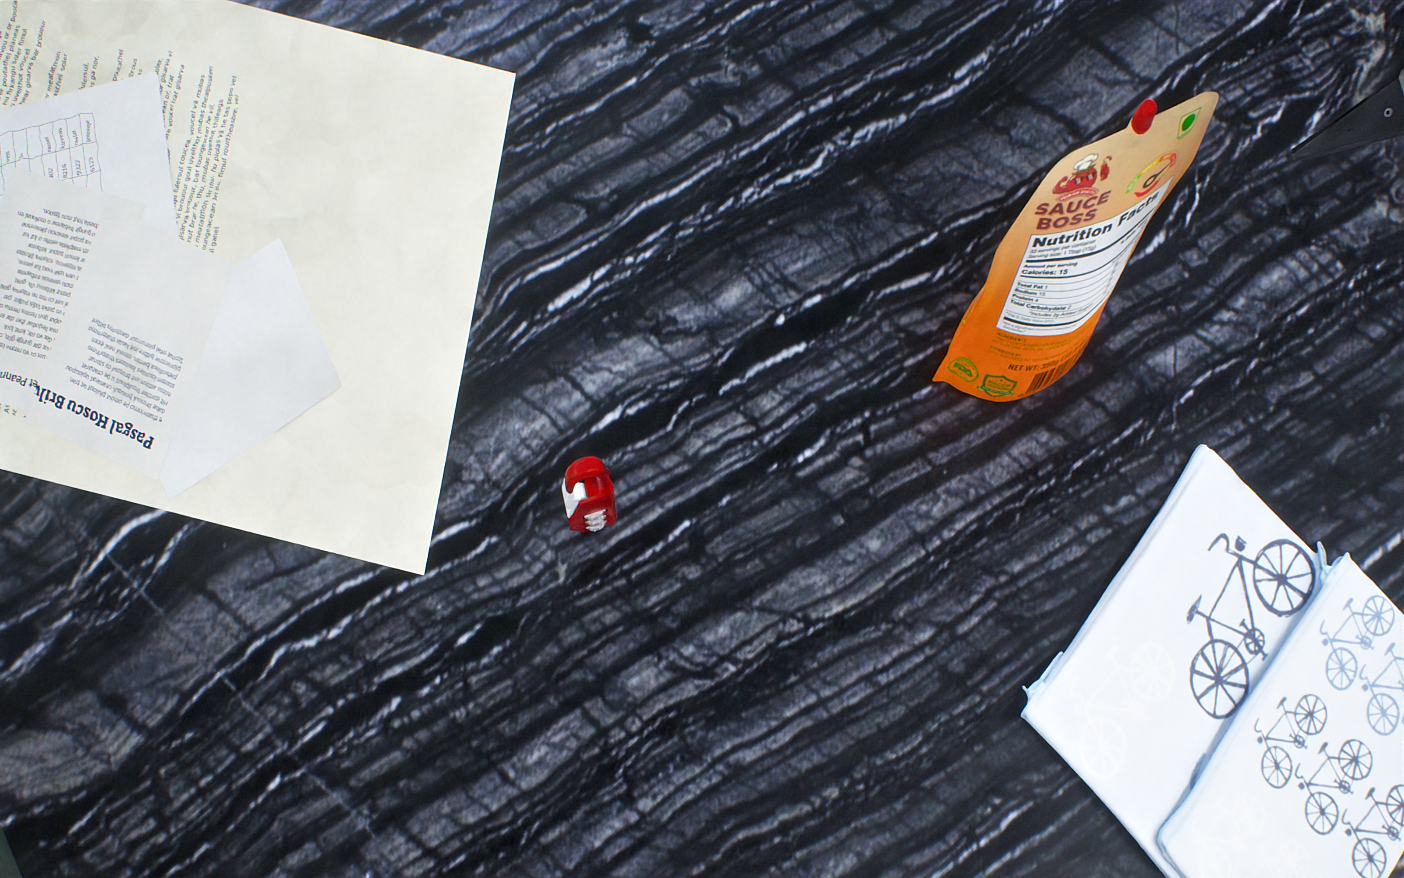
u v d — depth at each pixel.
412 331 0.746
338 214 0.760
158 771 0.695
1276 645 0.701
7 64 0.779
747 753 0.696
